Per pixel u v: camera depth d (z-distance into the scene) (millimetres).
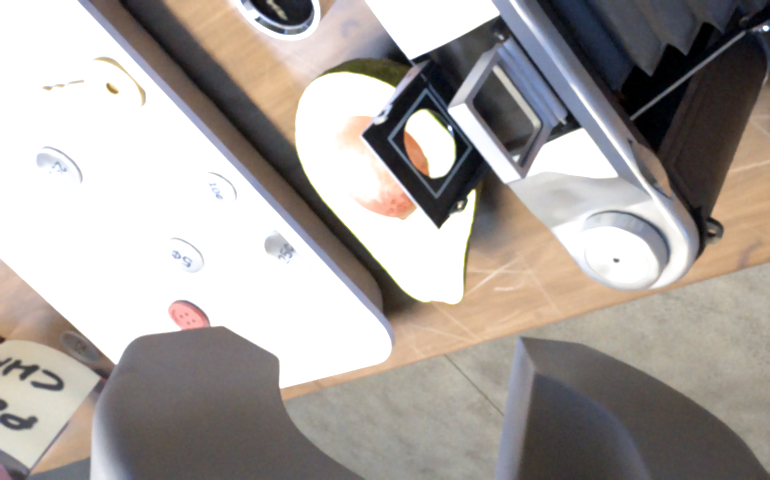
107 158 516
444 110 286
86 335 584
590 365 192
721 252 404
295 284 521
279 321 546
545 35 268
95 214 552
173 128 482
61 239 573
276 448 145
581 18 283
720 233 297
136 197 528
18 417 583
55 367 603
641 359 1656
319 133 400
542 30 268
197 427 149
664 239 294
